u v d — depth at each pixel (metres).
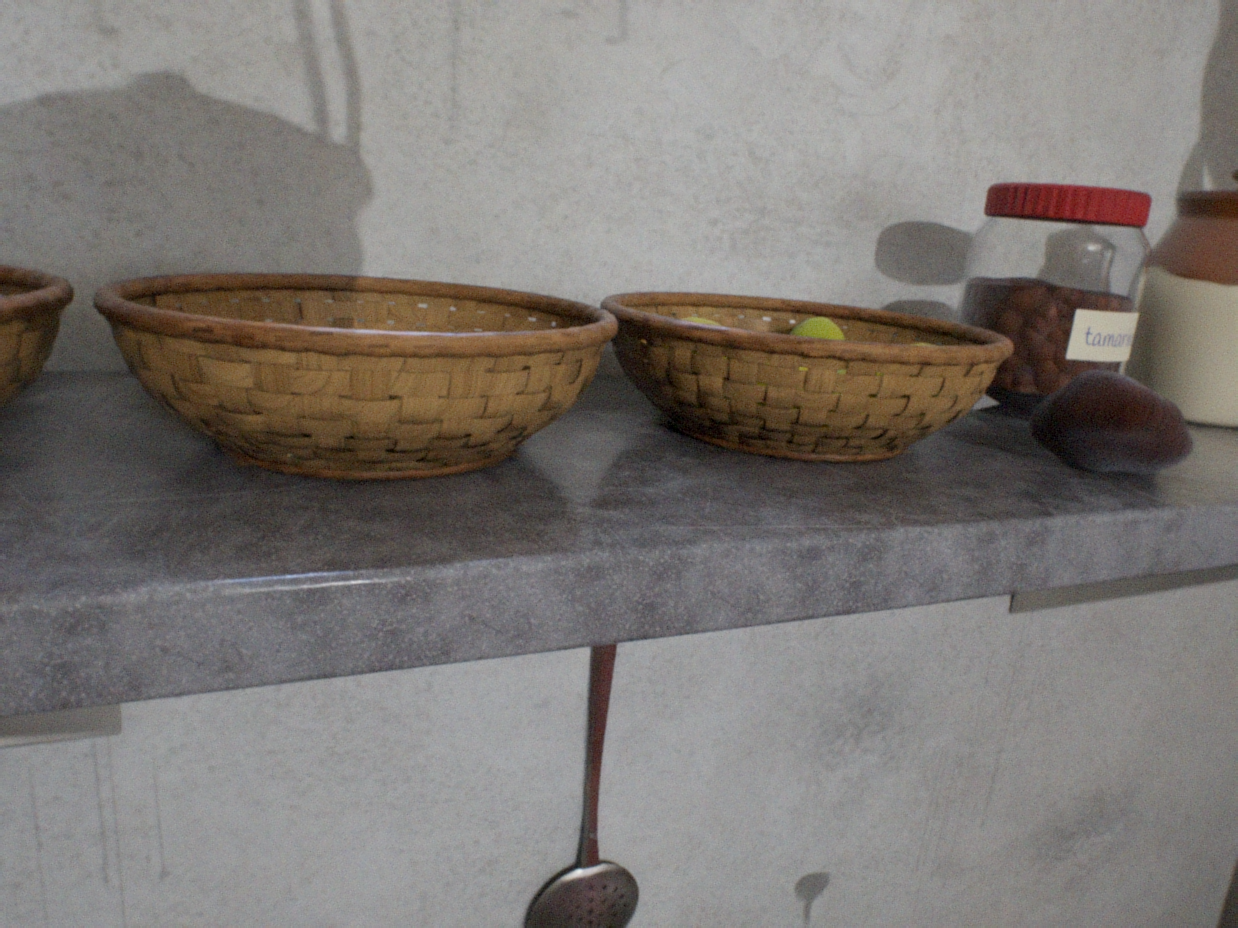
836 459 0.436
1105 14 0.714
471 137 0.548
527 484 0.363
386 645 0.274
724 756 0.774
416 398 0.312
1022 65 0.695
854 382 0.389
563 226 0.587
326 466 0.344
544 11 0.544
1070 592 0.801
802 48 0.619
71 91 0.463
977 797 0.931
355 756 0.634
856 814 0.863
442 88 0.534
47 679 0.238
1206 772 1.100
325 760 0.626
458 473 0.367
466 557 0.283
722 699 0.755
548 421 0.374
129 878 0.594
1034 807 0.976
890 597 0.352
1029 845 0.993
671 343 0.413
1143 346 0.644
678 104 0.595
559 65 0.557
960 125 0.688
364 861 0.661
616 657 0.700
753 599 0.325
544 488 0.360
